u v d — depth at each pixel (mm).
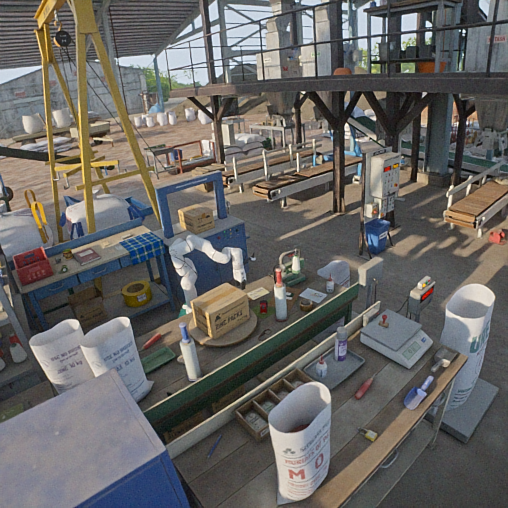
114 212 4888
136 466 859
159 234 4120
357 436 1551
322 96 6947
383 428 1572
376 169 4330
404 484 2061
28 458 883
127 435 950
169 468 936
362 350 2071
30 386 2273
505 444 2199
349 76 4092
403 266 4546
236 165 7635
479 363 2271
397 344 1930
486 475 2034
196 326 2347
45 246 3680
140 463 867
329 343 2069
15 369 1975
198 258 4023
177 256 2540
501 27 4091
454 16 3251
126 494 860
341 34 5145
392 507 1943
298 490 1256
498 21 2694
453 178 7134
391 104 4840
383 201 4605
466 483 2008
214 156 10800
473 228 4842
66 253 3385
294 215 6490
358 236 5478
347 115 5828
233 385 2079
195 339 2233
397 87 3641
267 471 1438
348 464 1429
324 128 7362
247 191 8059
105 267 3383
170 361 2122
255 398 1733
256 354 2066
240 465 1473
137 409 1036
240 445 1568
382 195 4416
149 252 3610
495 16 2698
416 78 3437
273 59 7500
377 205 4628
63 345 1663
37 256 3346
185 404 1821
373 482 1924
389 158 4286
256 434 1552
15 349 1989
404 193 7148
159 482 927
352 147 10708
